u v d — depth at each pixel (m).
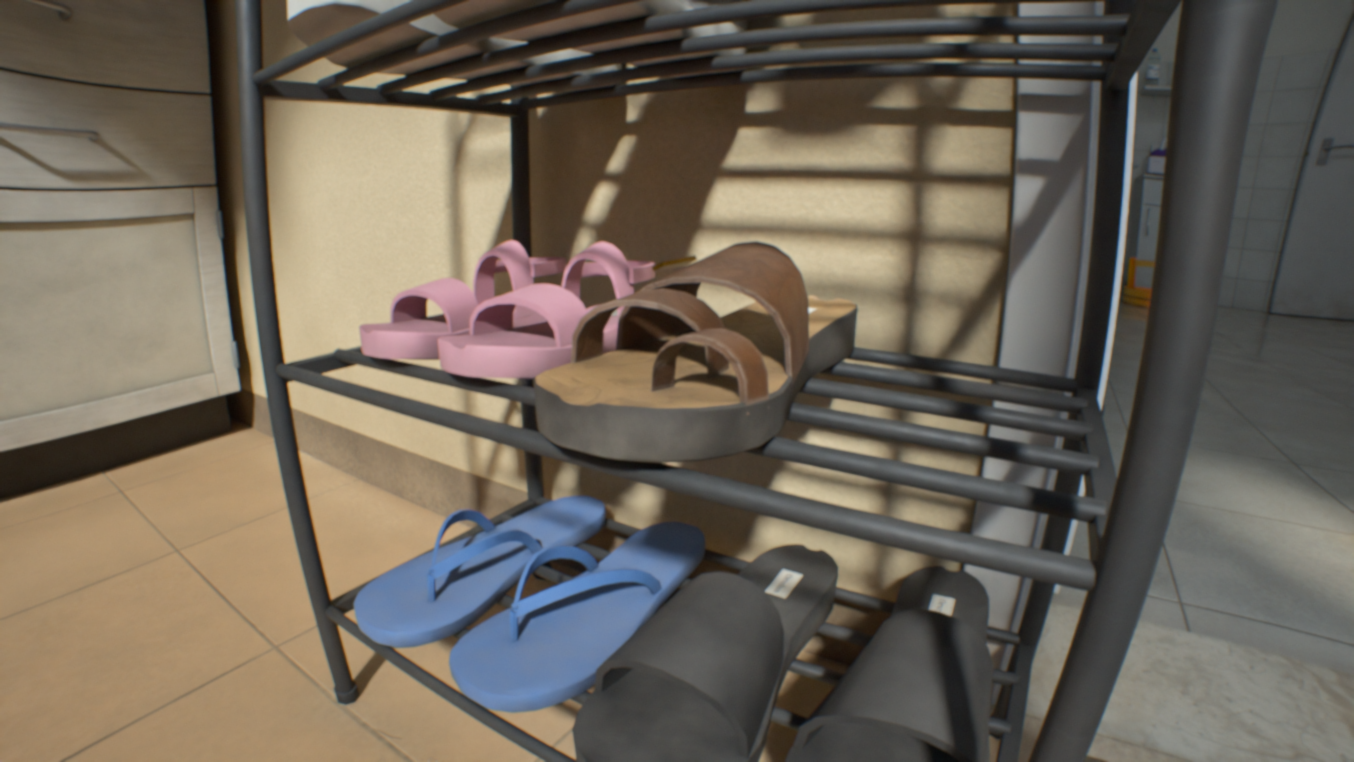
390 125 0.717
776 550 0.507
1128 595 0.155
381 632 0.417
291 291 0.940
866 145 0.443
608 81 0.446
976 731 0.279
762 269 0.316
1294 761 0.398
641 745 0.317
